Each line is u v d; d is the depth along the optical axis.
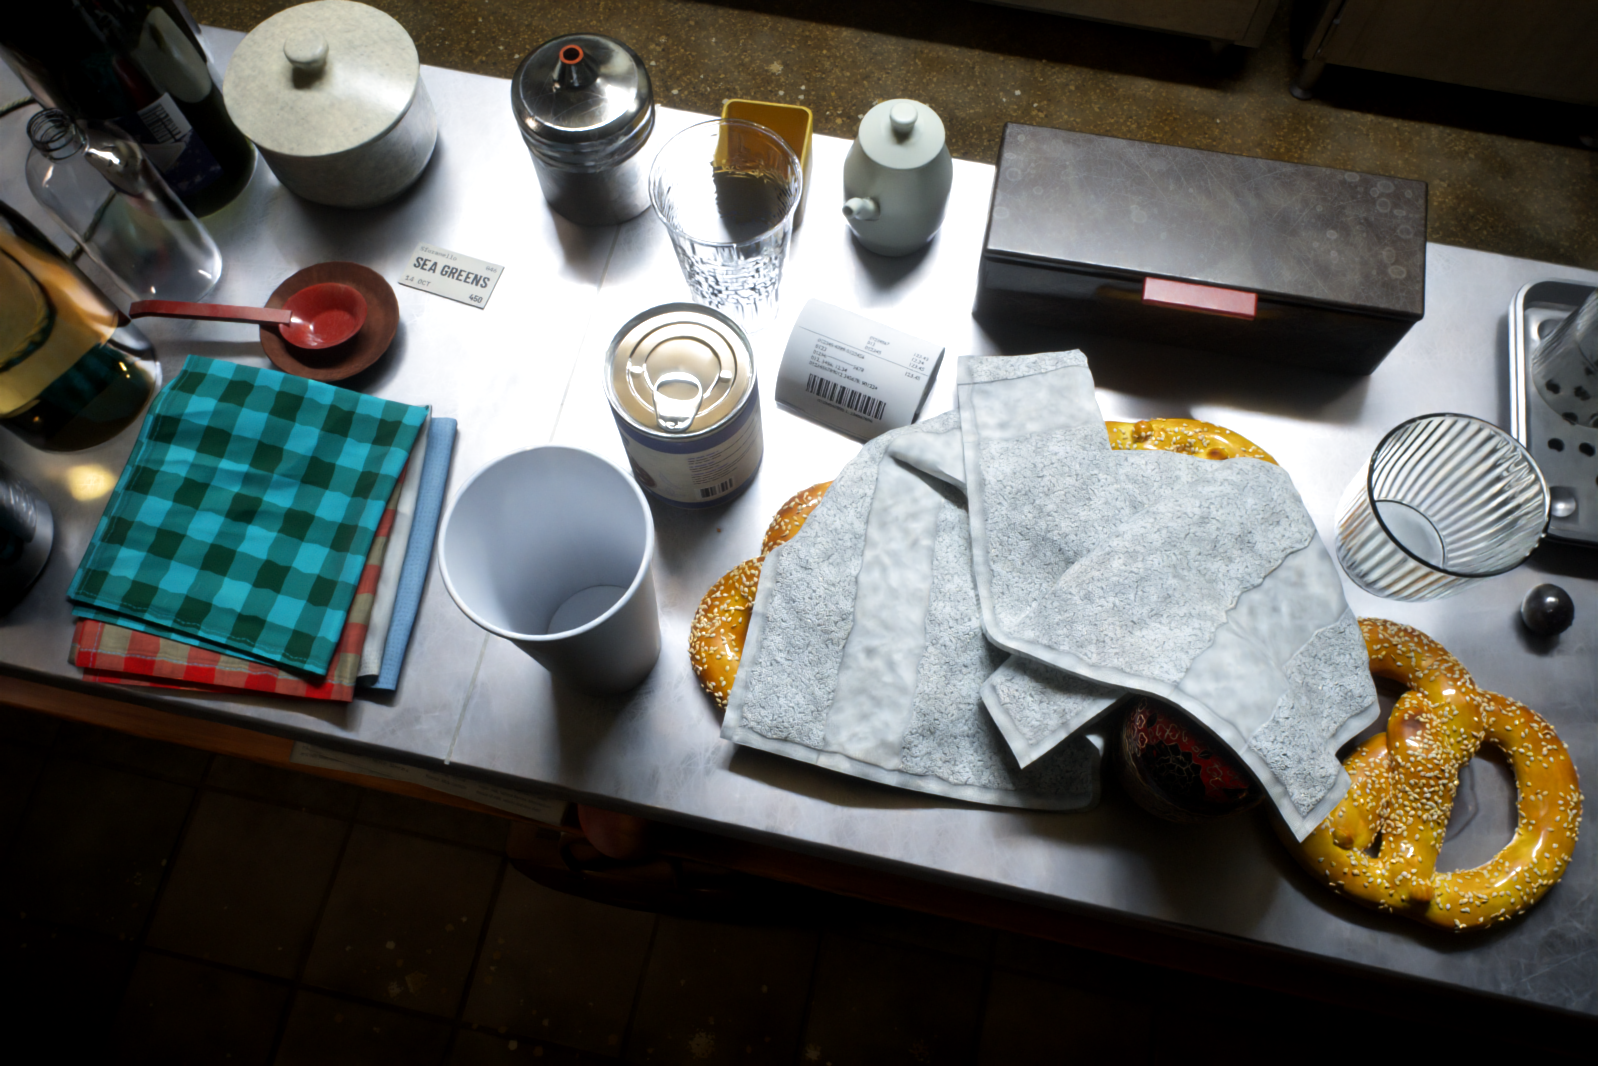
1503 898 0.619
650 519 0.541
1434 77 1.863
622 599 0.529
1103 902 0.640
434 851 1.593
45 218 0.784
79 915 1.569
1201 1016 1.523
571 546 0.644
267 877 1.584
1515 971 0.628
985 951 1.547
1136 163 0.709
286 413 0.713
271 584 0.683
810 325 0.709
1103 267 0.687
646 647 0.634
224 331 0.756
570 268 0.769
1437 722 0.641
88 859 1.592
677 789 0.661
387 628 0.677
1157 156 0.710
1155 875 0.645
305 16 0.743
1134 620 0.611
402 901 1.572
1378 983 0.928
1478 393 0.736
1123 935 0.941
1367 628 0.667
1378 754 0.646
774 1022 1.521
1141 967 1.540
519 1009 1.529
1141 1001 1.529
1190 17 1.831
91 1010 1.531
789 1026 1.520
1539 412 0.724
